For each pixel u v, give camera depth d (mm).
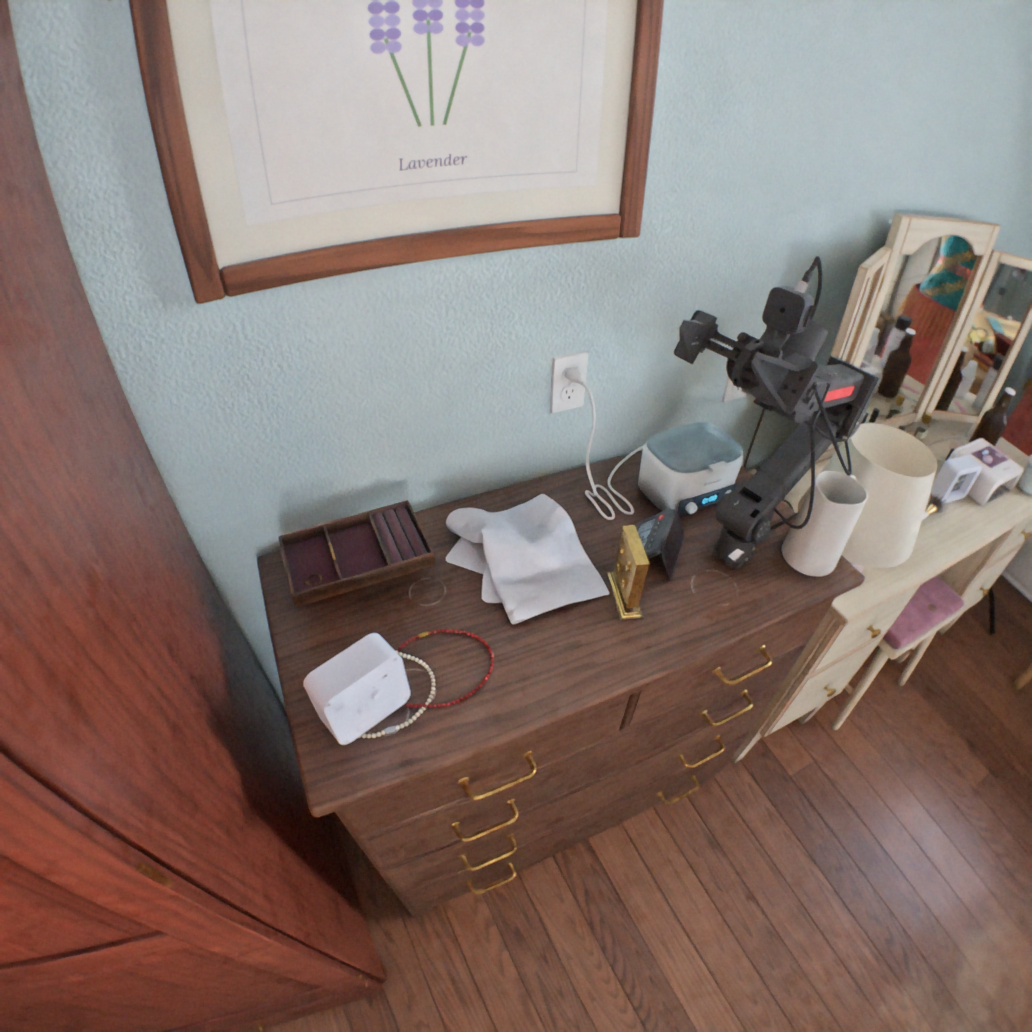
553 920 1315
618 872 1404
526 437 1078
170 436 781
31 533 353
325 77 562
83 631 398
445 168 693
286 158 607
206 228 610
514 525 974
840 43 765
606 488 1098
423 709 752
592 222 818
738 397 1251
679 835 1474
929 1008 1071
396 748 714
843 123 880
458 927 1299
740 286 1049
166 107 502
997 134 1032
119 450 614
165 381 728
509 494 1081
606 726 884
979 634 1952
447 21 568
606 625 863
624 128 746
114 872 338
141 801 395
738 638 847
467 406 977
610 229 837
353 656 679
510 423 1040
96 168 524
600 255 888
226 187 599
